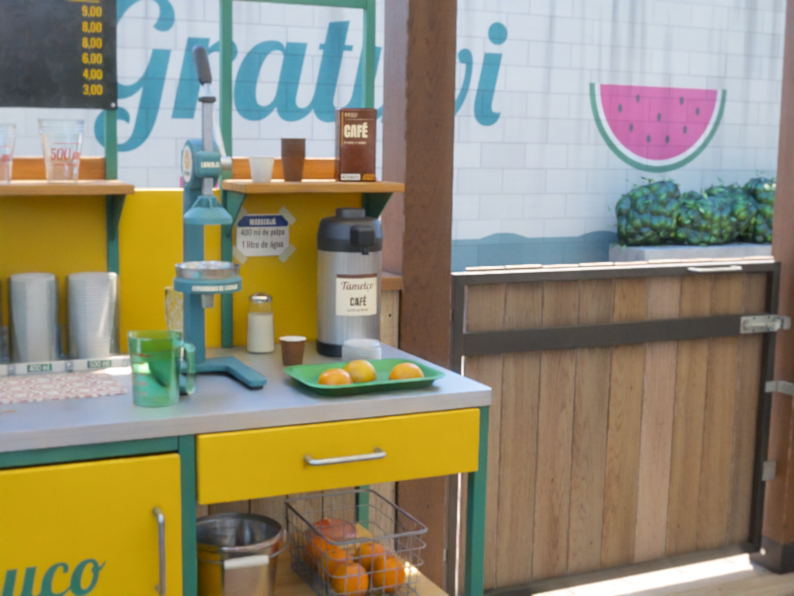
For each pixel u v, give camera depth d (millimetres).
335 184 2446
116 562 1920
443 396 2159
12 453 1838
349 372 2233
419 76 2758
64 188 2203
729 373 3431
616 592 3375
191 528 1989
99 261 2428
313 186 2424
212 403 2044
